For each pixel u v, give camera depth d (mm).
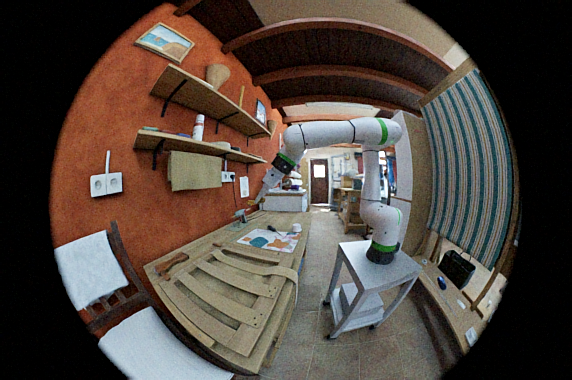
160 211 405
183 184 457
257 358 88
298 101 1571
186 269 316
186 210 587
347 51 426
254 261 476
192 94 339
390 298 541
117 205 152
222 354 78
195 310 164
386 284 260
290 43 448
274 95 1527
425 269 415
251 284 312
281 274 368
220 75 475
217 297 233
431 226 491
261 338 144
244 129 1010
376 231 412
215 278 336
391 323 310
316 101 1507
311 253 1567
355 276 366
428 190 572
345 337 364
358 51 368
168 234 446
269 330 169
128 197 214
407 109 951
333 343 343
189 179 484
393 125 272
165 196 437
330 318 564
